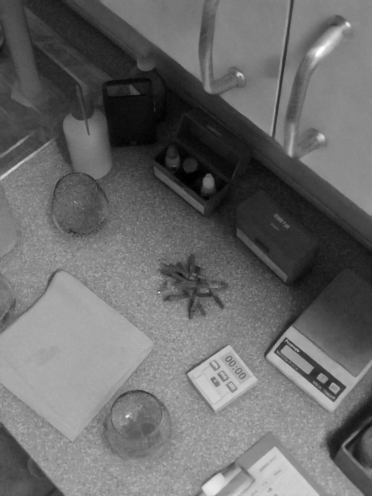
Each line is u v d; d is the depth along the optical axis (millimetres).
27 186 1408
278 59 648
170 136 1457
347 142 649
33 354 1249
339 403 1195
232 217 1373
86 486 1157
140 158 1434
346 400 1214
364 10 538
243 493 1146
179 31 737
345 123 635
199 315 1285
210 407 1206
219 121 1452
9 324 1282
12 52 1565
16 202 1393
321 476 1160
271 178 1410
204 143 1401
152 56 1374
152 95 1331
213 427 1197
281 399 1217
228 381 1211
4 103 1504
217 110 1429
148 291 1307
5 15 1604
